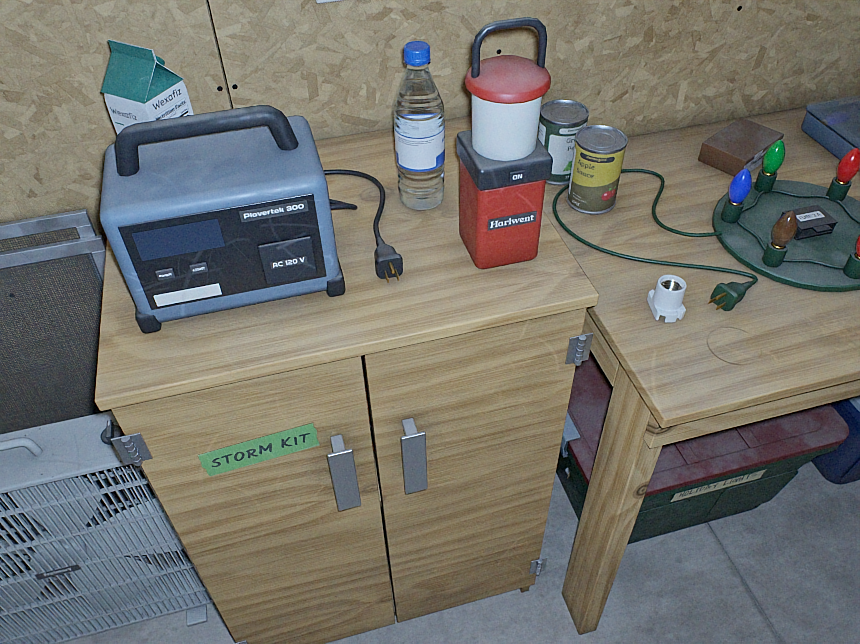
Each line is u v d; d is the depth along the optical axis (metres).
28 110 0.962
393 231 0.935
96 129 1.004
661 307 0.927
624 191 1.143
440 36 1.045
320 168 0.753
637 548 1.518
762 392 0.845
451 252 0.902
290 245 0.771
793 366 0.873
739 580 1.464
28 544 1.157
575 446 1.334
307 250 0.781
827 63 1.271
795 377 0.860
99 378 0.764
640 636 1.388
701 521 1.533
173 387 0.759
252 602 1.148
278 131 0.754
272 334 0.805
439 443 0.984
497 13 1.045
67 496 1.110
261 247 0.763
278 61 1.007
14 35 0.896
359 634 1.403
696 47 1.175
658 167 1.190
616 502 1.065
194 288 0.780
